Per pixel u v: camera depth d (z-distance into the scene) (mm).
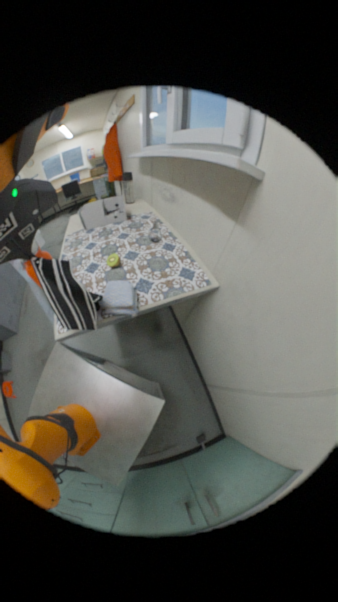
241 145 84
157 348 1076
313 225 83
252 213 210
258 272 274
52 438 138
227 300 442
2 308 870
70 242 588
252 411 381
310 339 155
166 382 955
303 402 147
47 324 1150
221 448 493
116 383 380
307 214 83
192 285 449
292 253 160
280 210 138
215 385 723
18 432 529
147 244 548
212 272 476
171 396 904
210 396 830
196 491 198
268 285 255
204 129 100
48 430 149
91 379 381
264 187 136
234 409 531
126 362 1022
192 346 955
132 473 450
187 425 789
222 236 348
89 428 274
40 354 1005
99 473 208
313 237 96
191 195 377
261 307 298
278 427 216
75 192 1966
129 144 521
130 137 434
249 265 296
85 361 408
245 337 394
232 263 357
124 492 247
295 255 155
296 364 195
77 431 226
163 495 213
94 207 525
